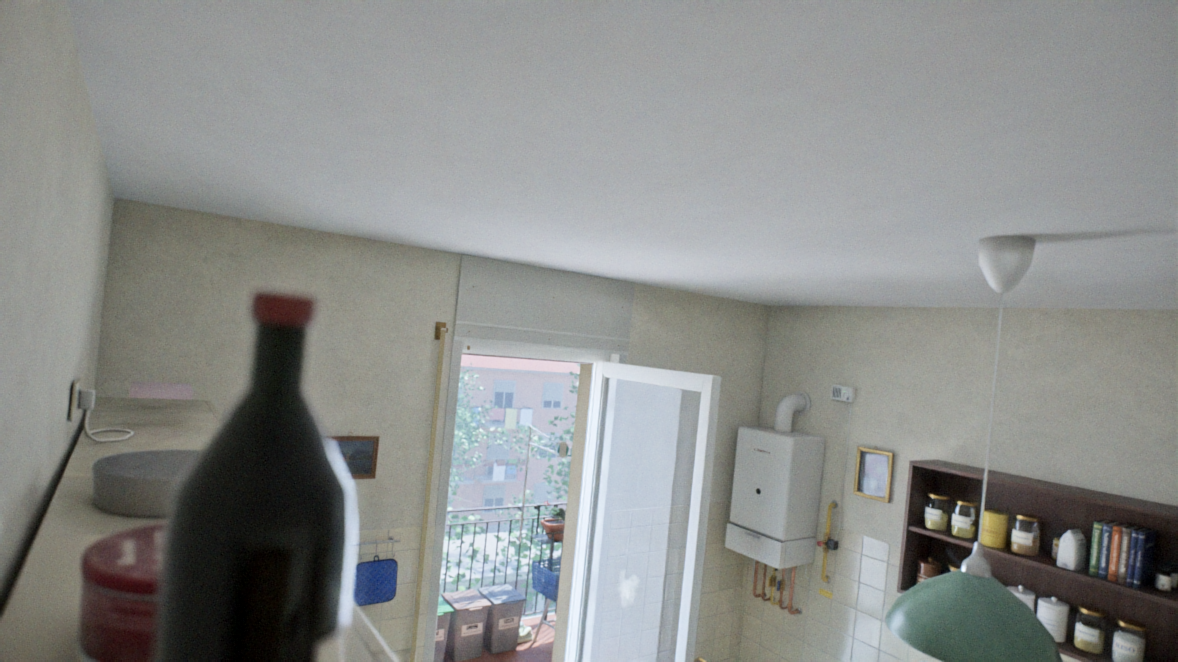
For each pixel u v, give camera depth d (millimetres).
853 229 1639
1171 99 743
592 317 3372
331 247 2656
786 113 916
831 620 3595
